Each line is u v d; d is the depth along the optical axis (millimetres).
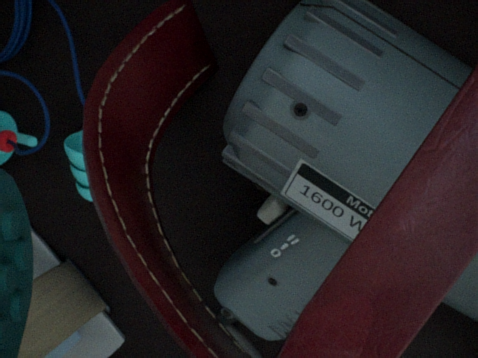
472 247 182
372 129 255
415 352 390
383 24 268
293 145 263
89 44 398
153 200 288
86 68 407
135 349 510
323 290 190
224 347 232
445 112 185
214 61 362
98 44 395
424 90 257
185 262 443
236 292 369
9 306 72
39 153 460
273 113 261
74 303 454
